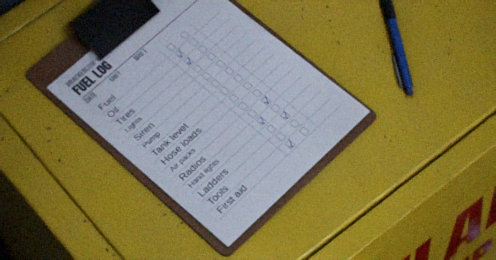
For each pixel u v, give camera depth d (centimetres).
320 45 147.3
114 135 142.1
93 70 146.4
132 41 148.1
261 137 141.2
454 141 140.8
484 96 143.0
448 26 147.7
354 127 141.5
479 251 165.7
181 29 148.6
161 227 137.0
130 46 147.8
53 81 146.2
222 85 144.7
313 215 136.8
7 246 185.9
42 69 147.1
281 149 140.3
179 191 138.4
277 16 149.5
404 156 139.8
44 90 145.7
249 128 141.8
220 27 148.5
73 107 144.1
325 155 139.9
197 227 136.4
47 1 152.1
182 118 142.8
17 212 152.1
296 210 137.2
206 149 140.7
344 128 141.2
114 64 146.7
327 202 137.5
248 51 146.7
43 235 145.0
